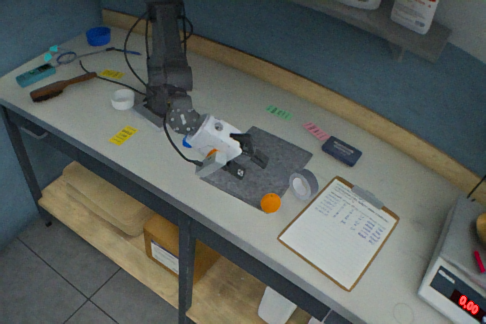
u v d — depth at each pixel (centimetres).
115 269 194.7
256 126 118.2
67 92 129.2
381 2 80.0
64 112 122.7
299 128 118.3
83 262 196.8
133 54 143.1
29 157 181.1
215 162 78.1
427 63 89.2
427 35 70.7
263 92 128.7
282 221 98.3
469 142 95.7
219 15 124.7
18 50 139.0
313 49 112.2
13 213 193.8
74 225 181.2
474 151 96.3
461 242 84.0
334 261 91.6
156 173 106.8
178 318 168.8
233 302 160.6
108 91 128.7
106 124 118.6
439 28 75.1
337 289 88.1
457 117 93.6
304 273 90.3
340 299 86.8
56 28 146.3
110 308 183.7
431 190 106.0
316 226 97.1
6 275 192.9
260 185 104.1
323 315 98.9
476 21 69.3
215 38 133.8
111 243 175.7
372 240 95.0
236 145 79.6
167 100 76.1
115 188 172.7
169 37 75.9
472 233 85.7
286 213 99.7
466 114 90.7
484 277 78.7
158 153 111.1
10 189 182.8
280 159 109.7
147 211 173.4
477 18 68.5
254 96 127.2
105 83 131.6
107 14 154.9
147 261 170.8
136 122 118.9
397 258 92.7
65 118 120.9
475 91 83.8
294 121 120.2
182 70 73.4
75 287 189.5
